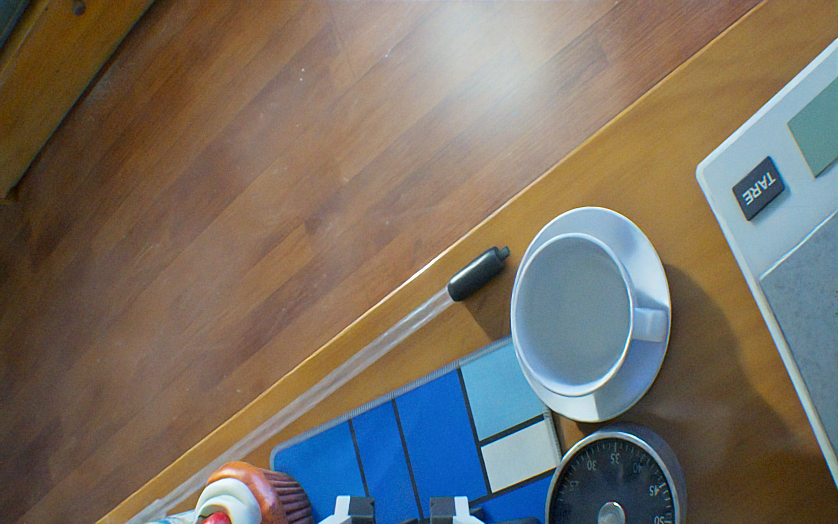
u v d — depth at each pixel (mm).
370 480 474
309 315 1549
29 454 2013
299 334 1559
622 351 393
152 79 1802
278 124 1606
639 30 1253
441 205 1419
